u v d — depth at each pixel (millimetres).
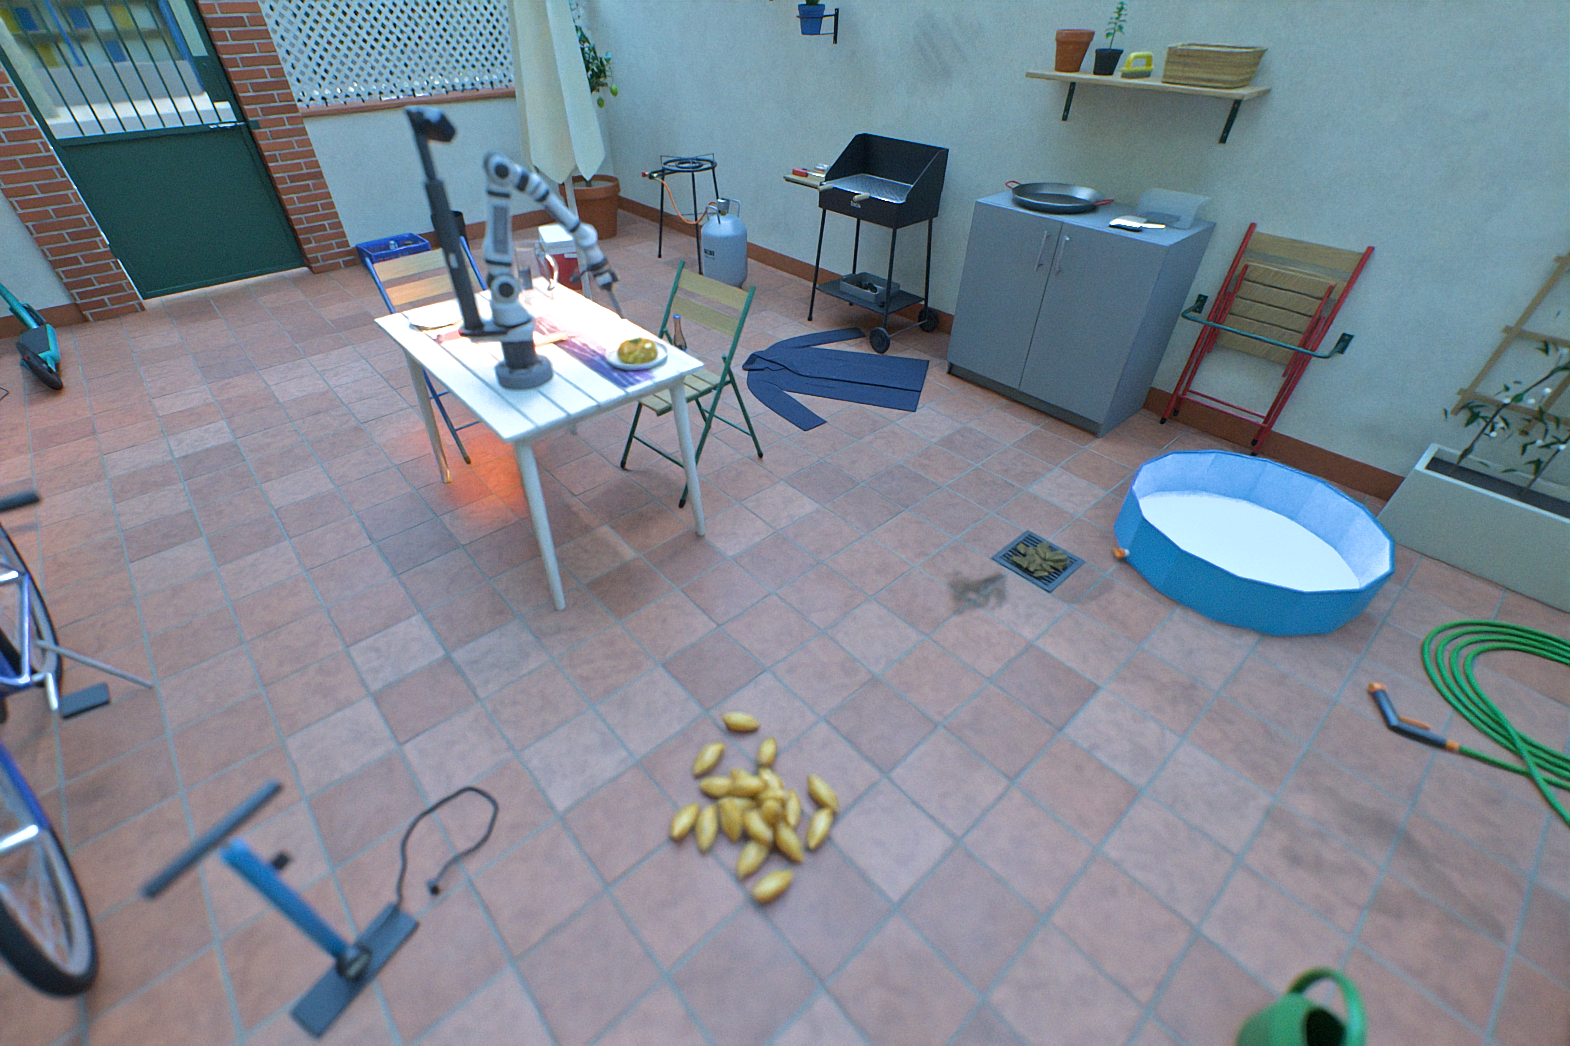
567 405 2007
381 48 4681
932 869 1690
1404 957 1537
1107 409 3109
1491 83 2170
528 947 1556
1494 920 1596
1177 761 1916
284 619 2340
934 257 3984
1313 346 2763
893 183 3776
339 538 2671
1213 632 2287
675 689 2111
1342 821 1782
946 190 3745
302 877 1678
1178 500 2836
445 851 1726
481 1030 1435
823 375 3691
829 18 3835
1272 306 2854
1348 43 2368
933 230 3913
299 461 3088
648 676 2150
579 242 1959
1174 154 2886
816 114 4181
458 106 5080
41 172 3865
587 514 2784
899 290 4109
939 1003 1471
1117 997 1479
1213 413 3197
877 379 3657
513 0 2654
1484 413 2508
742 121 4668
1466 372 2497
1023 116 3278
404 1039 1424
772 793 1747
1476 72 2183
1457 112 2248
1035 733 1986
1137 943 1560
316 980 1508
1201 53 2504
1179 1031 1431
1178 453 2760
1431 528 2531
